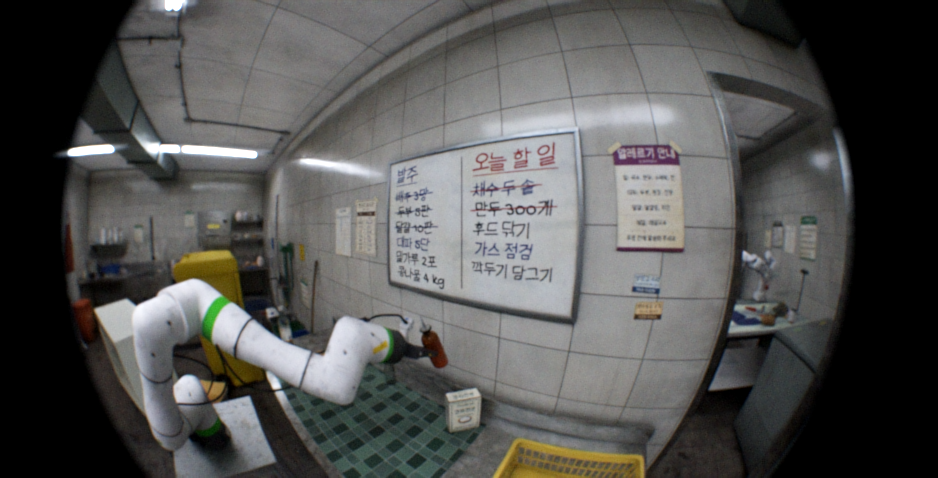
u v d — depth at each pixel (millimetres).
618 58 471
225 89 855
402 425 640
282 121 1642
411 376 961
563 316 616
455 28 813
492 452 520
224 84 800
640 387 458
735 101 633
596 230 571
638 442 387
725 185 326
